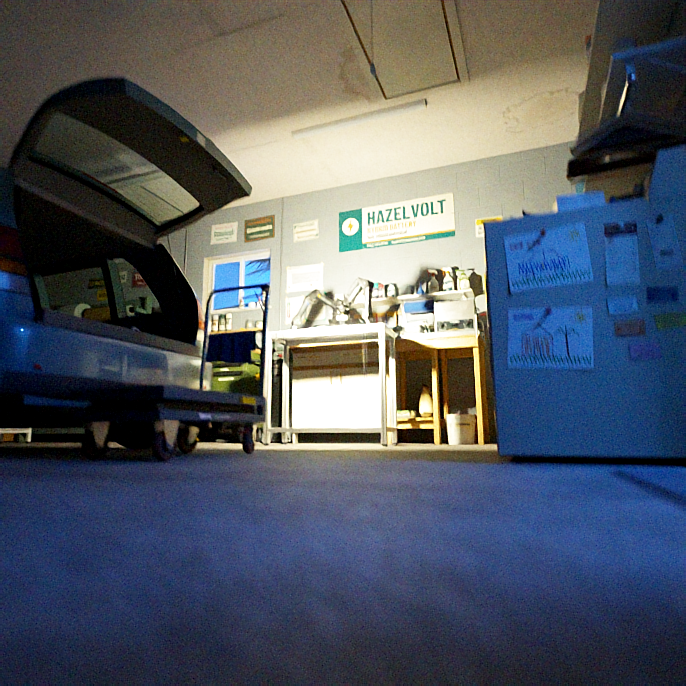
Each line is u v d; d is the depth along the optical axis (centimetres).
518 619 32.0
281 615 32.9
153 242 343.4
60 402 223.9
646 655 26.8
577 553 48.8
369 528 61.6
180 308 355.0
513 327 179.0
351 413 421.3
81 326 236.4
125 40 333.0
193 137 270.9
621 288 168.4
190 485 110.9
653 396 159.6
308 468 157.7
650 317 163.7
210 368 327.7
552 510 74.4
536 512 72.7
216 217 588.0
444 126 429.5
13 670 25.5
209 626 31.1
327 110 407.1
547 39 334.1
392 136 443.8
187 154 289.1
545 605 34.5
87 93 227.9
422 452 261.6
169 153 286.6
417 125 427.9
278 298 537.2
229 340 287.5
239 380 480.9
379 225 507.5
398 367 461.3
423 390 436.0
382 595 36.8
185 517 70.1
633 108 211.0
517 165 466.5
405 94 386.3
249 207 572.4
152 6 306.4
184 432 269.3
